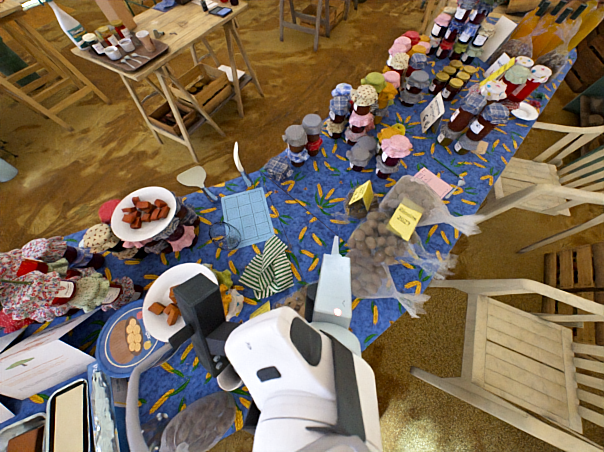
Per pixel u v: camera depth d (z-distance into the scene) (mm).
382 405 1127
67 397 519
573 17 1024
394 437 1072
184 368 573
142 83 2319
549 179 1265
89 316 628
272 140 1959
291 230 752
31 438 493
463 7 1004
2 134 1974
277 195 816
